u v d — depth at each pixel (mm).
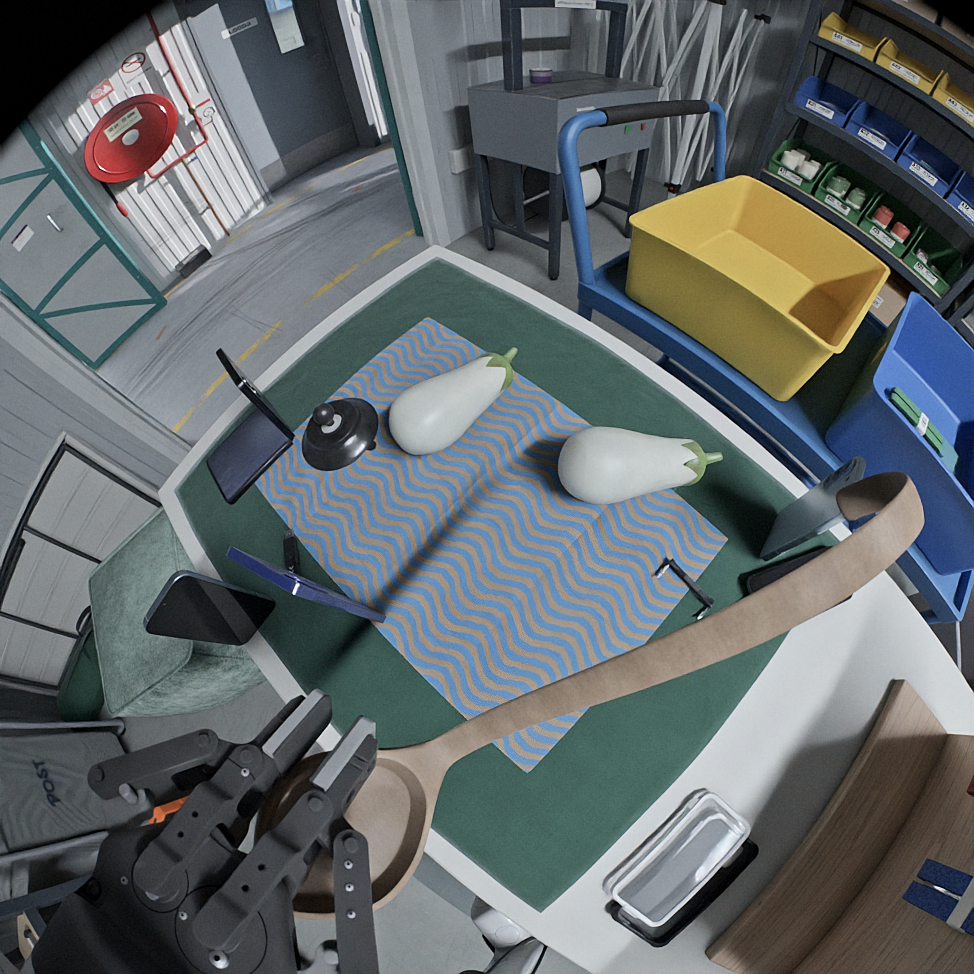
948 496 353
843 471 285
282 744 128
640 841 355
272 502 421
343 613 397
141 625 683
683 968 320
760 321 404
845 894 315
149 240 1185
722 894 340
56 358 497
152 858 69
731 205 513
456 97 788
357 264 1461
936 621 464
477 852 351
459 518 416
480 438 434
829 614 398
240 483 417
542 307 478
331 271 1459
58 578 861
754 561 408
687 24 544
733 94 752
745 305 400
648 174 1627
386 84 658
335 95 1303
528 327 468
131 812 83
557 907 340
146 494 1092
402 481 424
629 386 449
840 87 488
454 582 403
